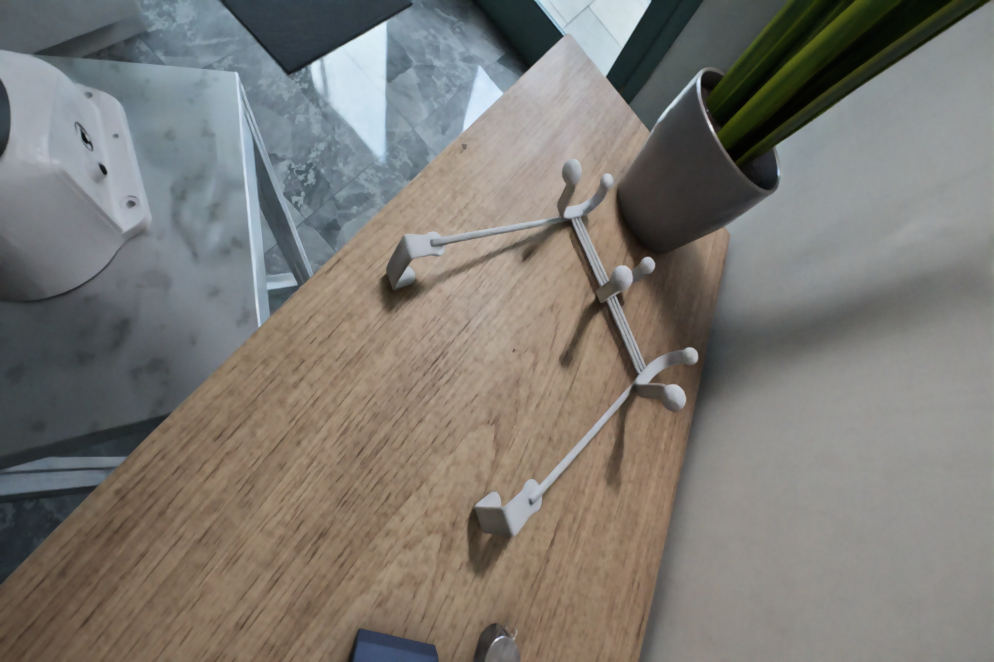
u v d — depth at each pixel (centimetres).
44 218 25.4
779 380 32.5
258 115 106.6
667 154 34.3
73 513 16.6
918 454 20.6
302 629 19.2
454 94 145.7
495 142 36.9
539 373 30.9
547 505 27.6
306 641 19.1
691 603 27.6
